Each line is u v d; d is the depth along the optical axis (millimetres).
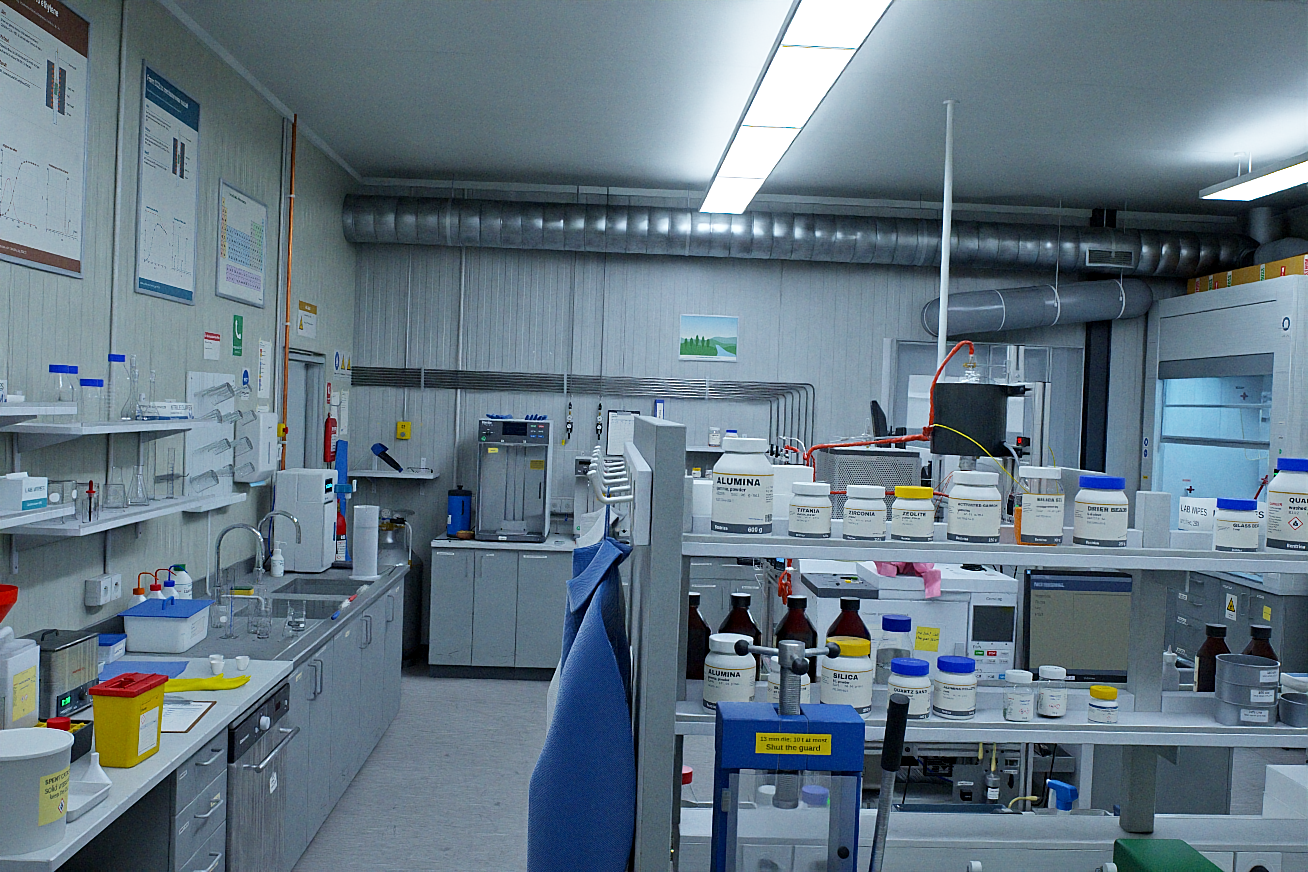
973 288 8356
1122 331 8401
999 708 2106
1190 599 7609
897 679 1995
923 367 8272
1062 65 4986
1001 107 5707
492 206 7799
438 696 7148
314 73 5554
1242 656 2098
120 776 2746
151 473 4620
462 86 5702
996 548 1957
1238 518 2002
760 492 1968
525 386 8259
